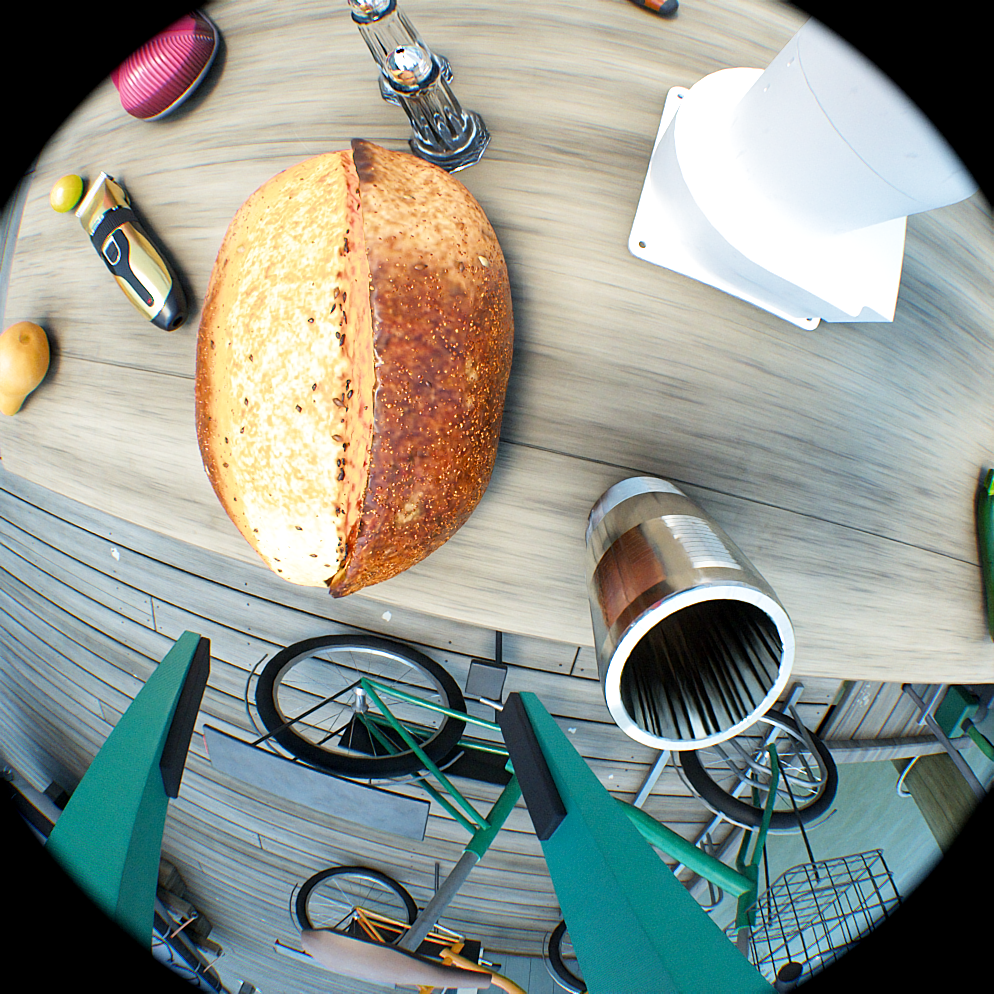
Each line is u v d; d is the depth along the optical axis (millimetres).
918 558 303
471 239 208
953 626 315
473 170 267
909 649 325
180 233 289
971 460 276
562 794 75
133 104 211
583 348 292
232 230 204
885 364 270
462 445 228
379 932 1456
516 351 296
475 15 230
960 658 323
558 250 278
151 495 348
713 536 202
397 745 1084
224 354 200
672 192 217
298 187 194
